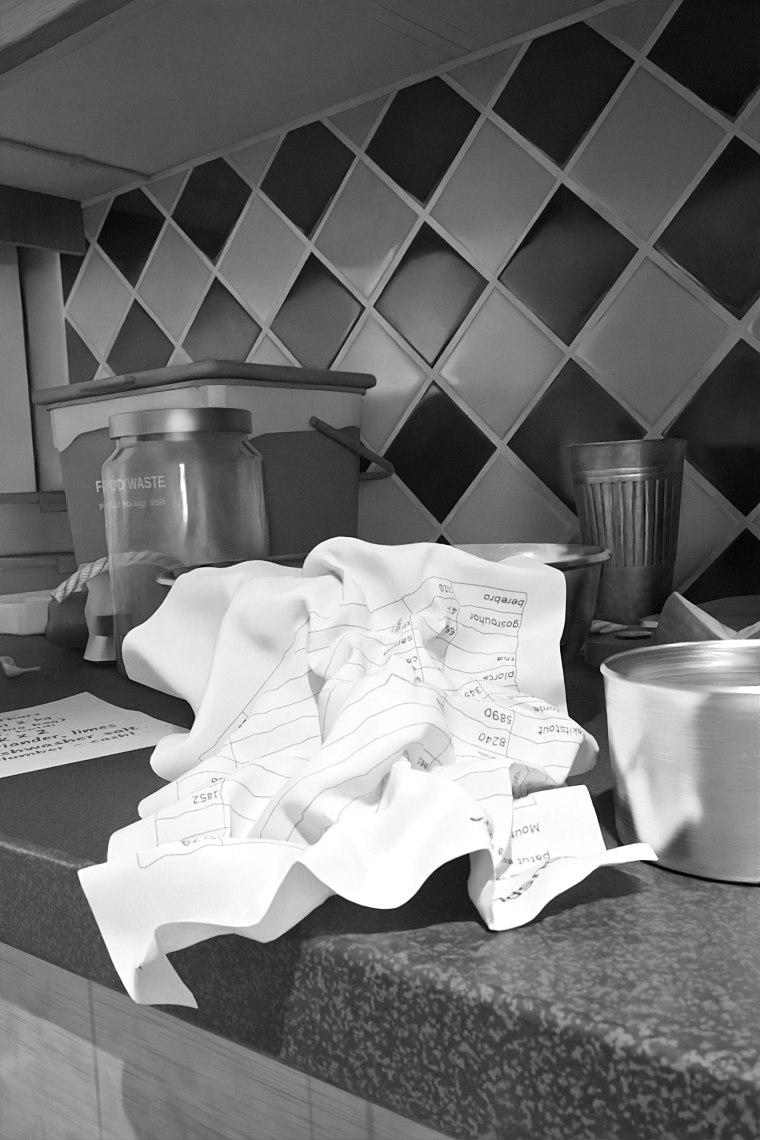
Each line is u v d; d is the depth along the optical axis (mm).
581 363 873
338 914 268
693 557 825
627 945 241
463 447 956
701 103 789
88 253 1290
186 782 327
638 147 823
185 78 934
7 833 352
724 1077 190
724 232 786
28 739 491
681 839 278
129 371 1258
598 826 299
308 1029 259
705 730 270
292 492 843
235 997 276
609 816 334
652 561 702
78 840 340
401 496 1008
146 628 395
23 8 693
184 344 1190
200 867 277
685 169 801
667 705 276
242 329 1127
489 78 903
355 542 360
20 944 345
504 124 899
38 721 535
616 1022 207
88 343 1307
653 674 338
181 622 397
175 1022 314
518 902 264
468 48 904
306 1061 261
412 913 266
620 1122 204
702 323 803
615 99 833
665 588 713
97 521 877
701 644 343
